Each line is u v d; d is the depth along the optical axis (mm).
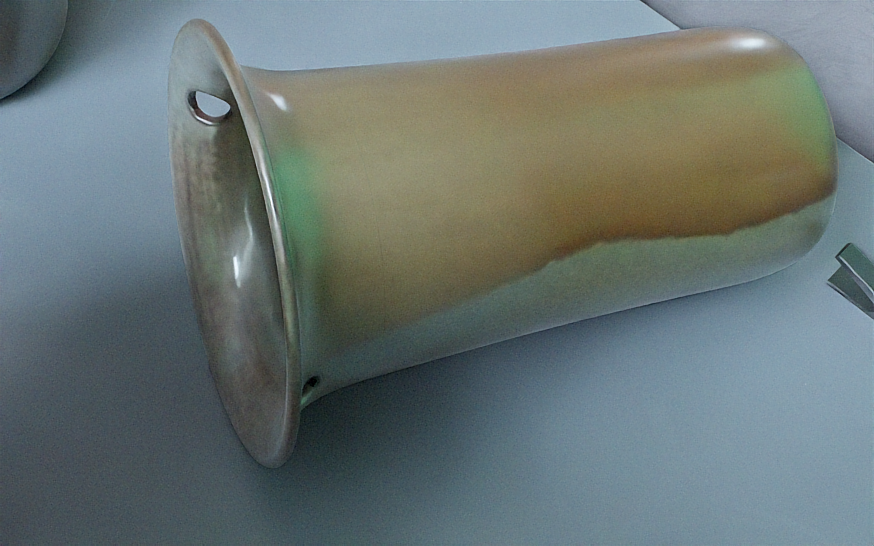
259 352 824
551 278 770
